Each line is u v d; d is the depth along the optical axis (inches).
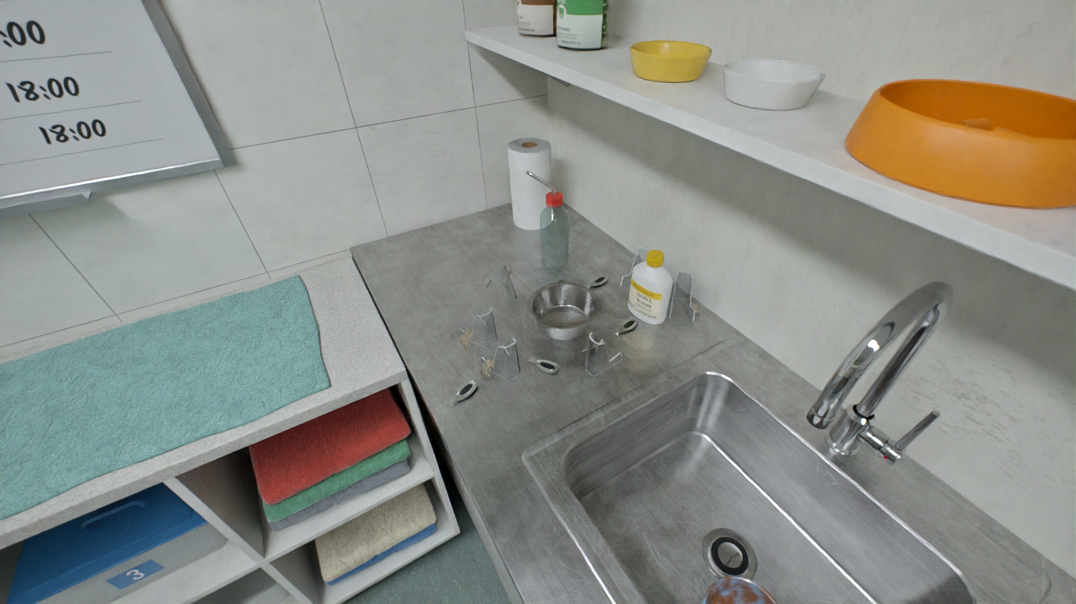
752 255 33.07
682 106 22.56
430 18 39.13
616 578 22.63
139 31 30.00
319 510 41.07
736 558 29.55
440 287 41.12
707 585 28.44
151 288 38.97
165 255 38.19
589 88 27.56
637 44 27.68
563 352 34.86
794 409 30.68
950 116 19.43
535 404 31.03
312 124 38.72
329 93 38.15
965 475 25.66
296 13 34.15
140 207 35.51
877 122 16.36
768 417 30.74
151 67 31.23
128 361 35.33
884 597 27.15
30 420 31.07
